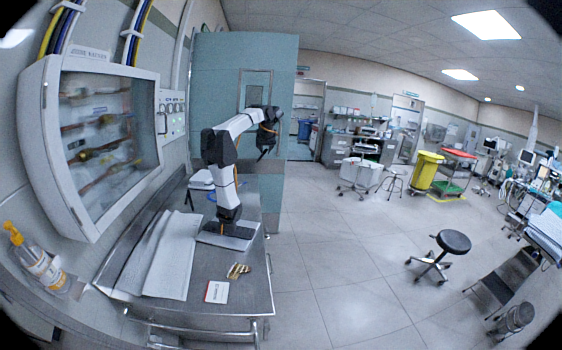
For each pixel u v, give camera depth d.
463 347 0.354
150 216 0.753
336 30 1.998
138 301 0.354
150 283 0.419
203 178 1.116
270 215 1.792
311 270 1.437
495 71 1.483
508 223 1.862
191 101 1.231
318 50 3.168
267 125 0.716
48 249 0.196
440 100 3.932
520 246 1.253
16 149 0.136
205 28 1.100
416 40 1.676
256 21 1.843
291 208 2.411
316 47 2.976
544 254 0.408
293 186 3.047
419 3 0.757
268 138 0.798
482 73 1.849
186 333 0.556
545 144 1.915
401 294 1.103
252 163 1.524
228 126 0.543
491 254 1.314
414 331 0.709
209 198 1.002
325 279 1.336
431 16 0.916
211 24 1.250
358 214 2.331
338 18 1.575
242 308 0.413
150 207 0.762
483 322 0.506
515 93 1.818
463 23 0.756
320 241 1.818
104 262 0.386
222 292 0.457
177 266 0.531
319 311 1.022
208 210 0.898
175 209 0.873
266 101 2.542
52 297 0.129
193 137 1.363
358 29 1.825
